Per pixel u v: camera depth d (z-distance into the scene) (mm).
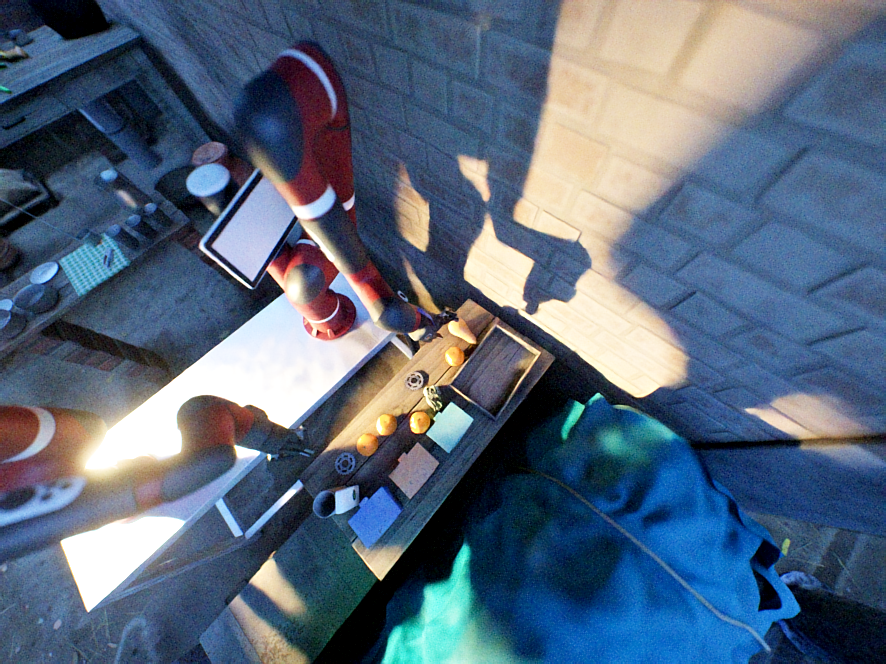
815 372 529
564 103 492
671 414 913
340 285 1179
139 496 437
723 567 605
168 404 1030
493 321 1117
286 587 1131
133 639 1394
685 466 655
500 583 634
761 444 736
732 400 705
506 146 627
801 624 1205
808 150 350
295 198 510
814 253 414
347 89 841
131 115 2695
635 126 448
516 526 713
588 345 947
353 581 1125
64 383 1943
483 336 1096
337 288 1174
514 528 710
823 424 592
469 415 988
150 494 445
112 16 1894
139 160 2664
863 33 279
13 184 2441
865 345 450
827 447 603
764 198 408
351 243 638
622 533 617
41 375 1977
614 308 751
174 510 896
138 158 2648
